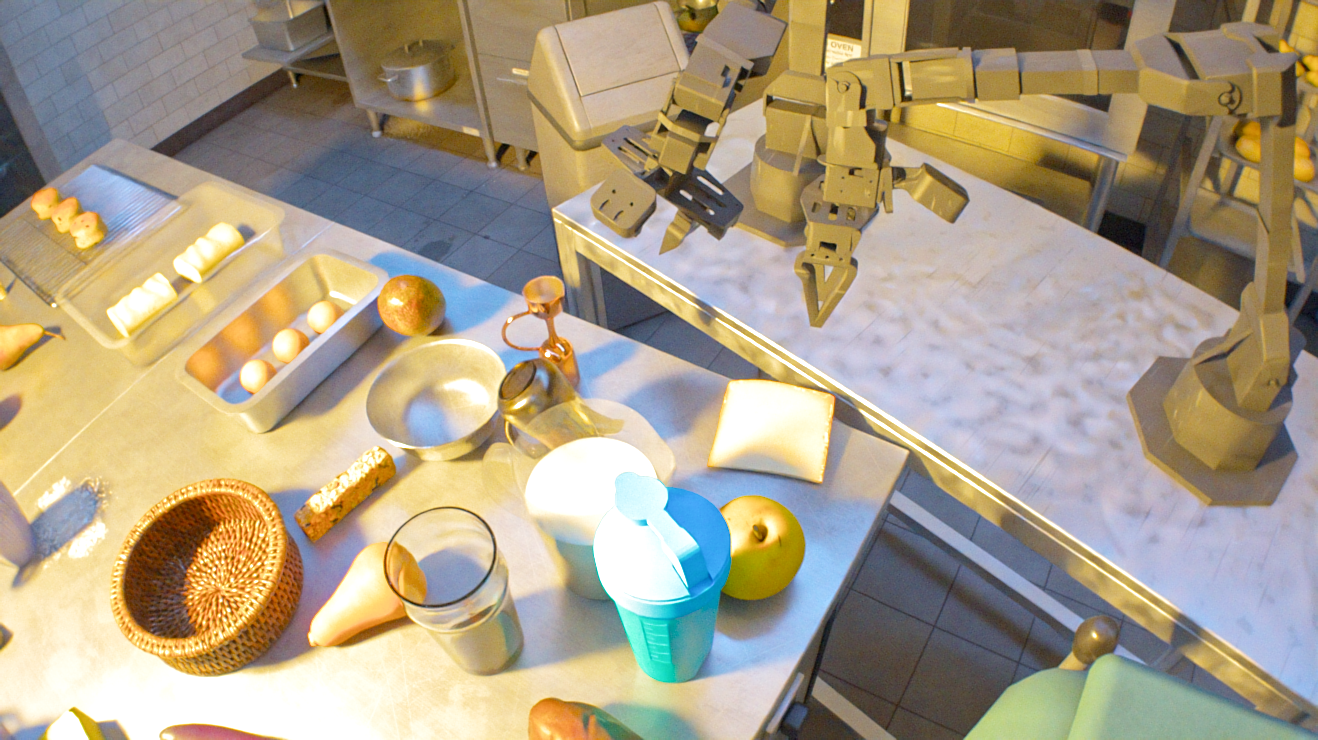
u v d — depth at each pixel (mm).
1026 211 1012
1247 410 636
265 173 3109
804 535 648
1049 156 2376
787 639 636
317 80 3781
